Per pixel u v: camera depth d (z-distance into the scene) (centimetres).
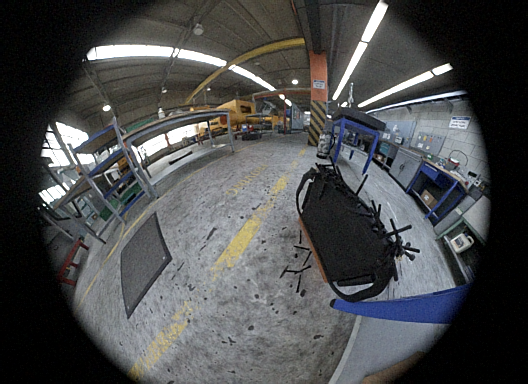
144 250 24.0
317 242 30.3
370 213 12.9
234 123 269.8
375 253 8.2
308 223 36.8
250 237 42.1
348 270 13.7
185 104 667.9
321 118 153.5
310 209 34.4
